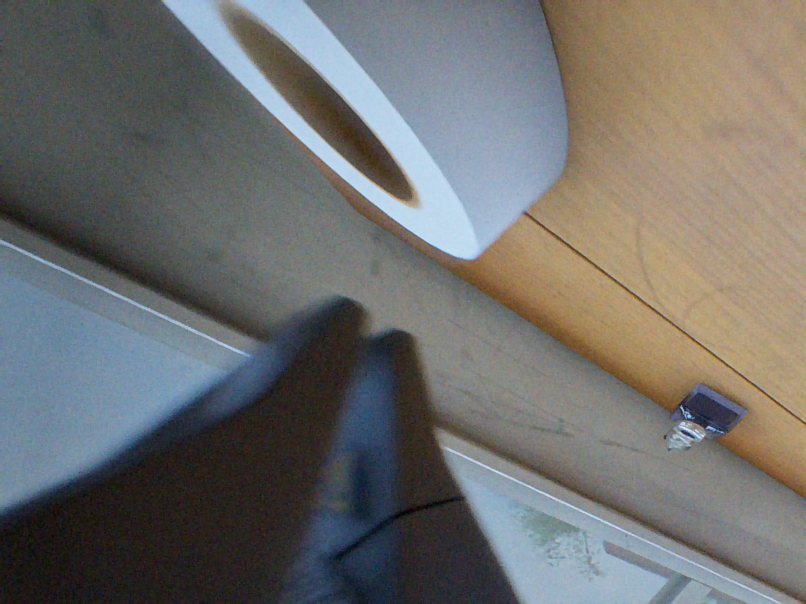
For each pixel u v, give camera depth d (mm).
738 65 67
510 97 80
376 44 61
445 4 64
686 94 75
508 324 307
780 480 387
